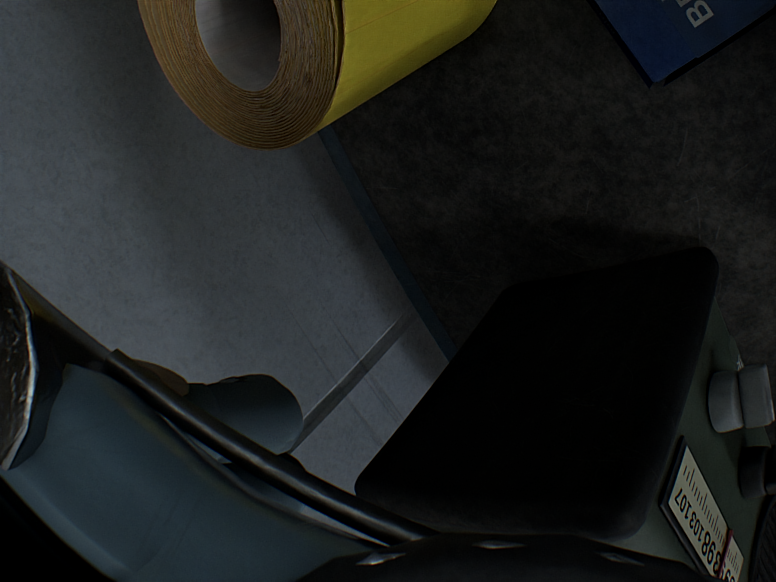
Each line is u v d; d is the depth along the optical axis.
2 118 0.251
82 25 0.313
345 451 0.335
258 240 0.362
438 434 0.204
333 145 0.357
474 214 0.320
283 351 0.339
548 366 0.224
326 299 0.384
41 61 0.282
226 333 0.313
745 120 0.249
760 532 0.206
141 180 0.311
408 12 0.208
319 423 0.332
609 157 0.280
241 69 0.213
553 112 0.286
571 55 0.276
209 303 0.313
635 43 0.226
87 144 0.290
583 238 0.295
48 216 0.254
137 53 0.340
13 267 0.225
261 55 0.225
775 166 0.247
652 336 0.213
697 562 0.155
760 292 0.262
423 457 0.192
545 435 0.182
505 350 0.250
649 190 0.275
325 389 0.349
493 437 0.191
